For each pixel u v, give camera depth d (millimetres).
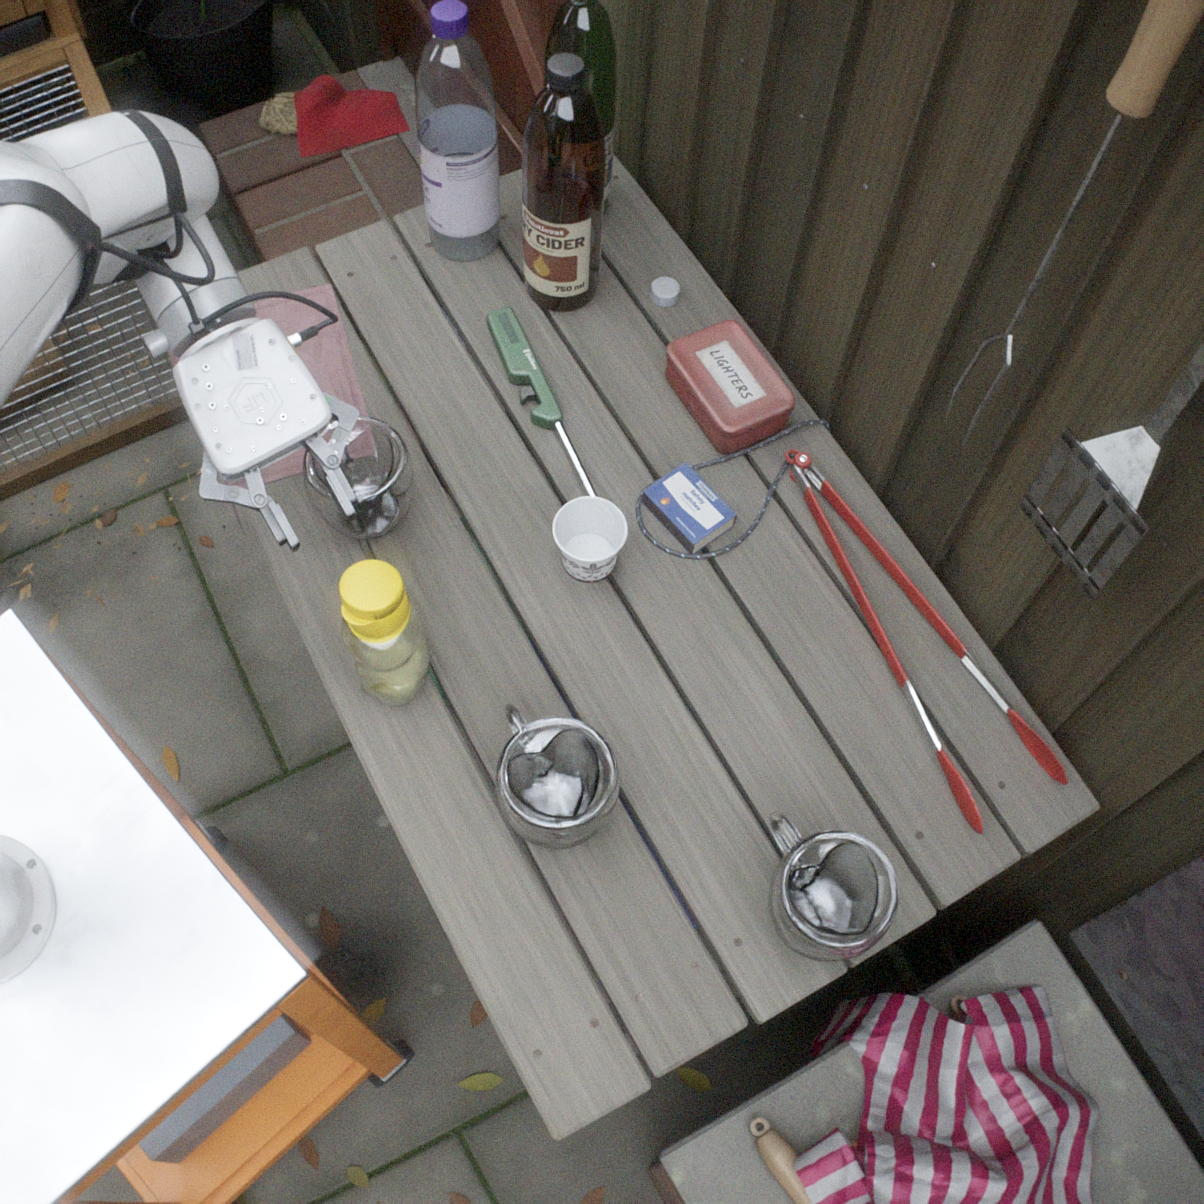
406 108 2153
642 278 1232
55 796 940
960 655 1037
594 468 1118
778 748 1000
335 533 1070
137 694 1755
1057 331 832
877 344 1073
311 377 906
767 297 1209
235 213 2180
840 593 1074
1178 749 904
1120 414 814
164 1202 1190
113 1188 1429
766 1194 1040
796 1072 1097
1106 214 740
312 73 2422
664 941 920
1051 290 823
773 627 1053
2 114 2335
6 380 556
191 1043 859
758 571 1078
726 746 998
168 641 1799
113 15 2318
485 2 1692
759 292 1224
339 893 1640
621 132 1311
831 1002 1611
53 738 963
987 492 1022
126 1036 857
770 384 1123
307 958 1396
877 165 944
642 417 1149
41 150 674
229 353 886
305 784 1710
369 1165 1474
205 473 896
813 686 1029
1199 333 711
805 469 1108
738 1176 1047
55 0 1665
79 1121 824
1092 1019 1128
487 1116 1517
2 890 832
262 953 895
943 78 838
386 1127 1498
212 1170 1261
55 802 938
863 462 1179
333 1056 1333
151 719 1739
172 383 2025
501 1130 1507
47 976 872
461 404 1143
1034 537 971
